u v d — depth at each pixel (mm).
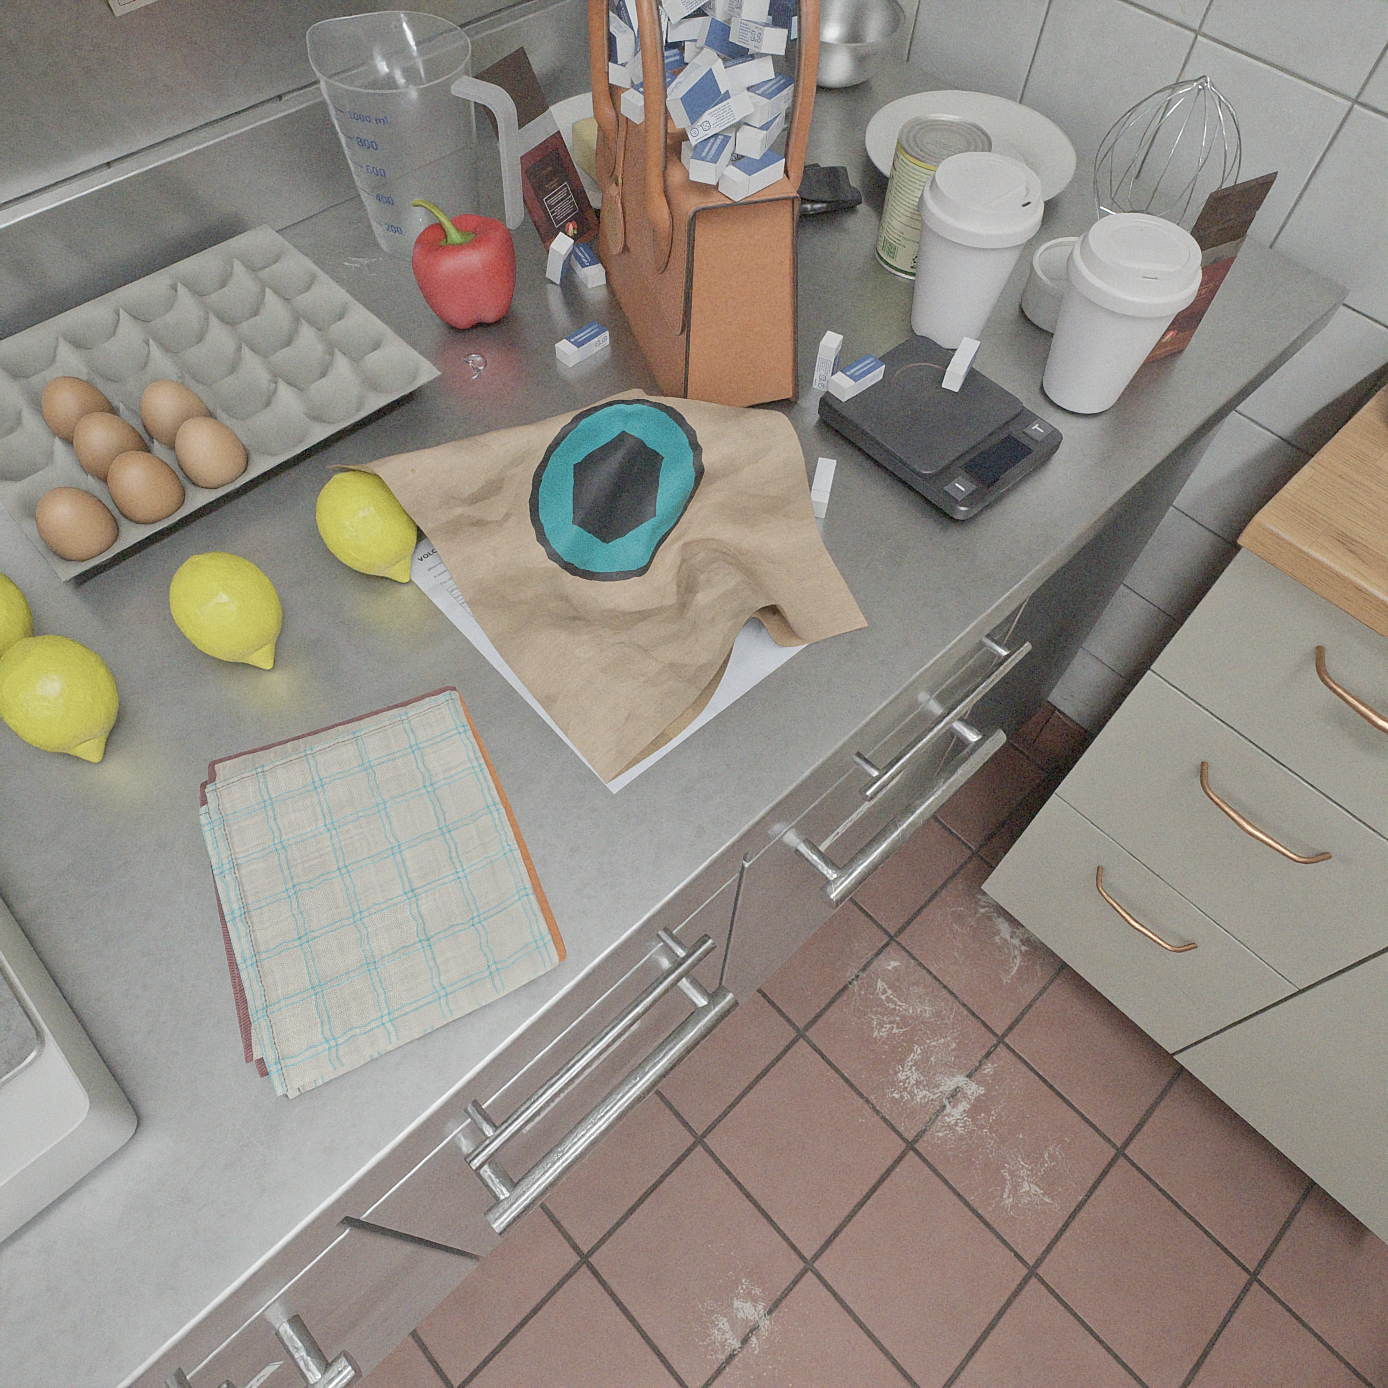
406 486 607
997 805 1597
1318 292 871
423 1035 516
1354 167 856
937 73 1088
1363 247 886
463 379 778
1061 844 1199
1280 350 828
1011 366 806
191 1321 448
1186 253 683
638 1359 1192
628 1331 1206
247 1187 476
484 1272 1234
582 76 988
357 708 618
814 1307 1225
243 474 688
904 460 718
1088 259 686
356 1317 827
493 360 791
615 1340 1201
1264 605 795
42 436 702
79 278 778
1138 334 701
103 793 582
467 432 748
